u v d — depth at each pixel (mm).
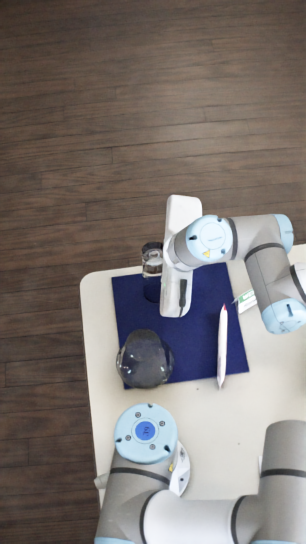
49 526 1752
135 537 845
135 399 1170
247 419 1142
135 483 892
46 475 1829
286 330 922
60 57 2758
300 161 2401
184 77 2659
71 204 2331
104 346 1227
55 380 1983
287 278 900
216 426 1138
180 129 2503
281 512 735
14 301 2132
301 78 2640
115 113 2561
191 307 1259
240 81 2637
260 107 2554
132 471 902
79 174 2402
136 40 2798
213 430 1134
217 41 2777
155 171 2396
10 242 2255
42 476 1828
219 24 2841
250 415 1146
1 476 1830
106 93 2624
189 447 1120
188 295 1069
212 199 2320
